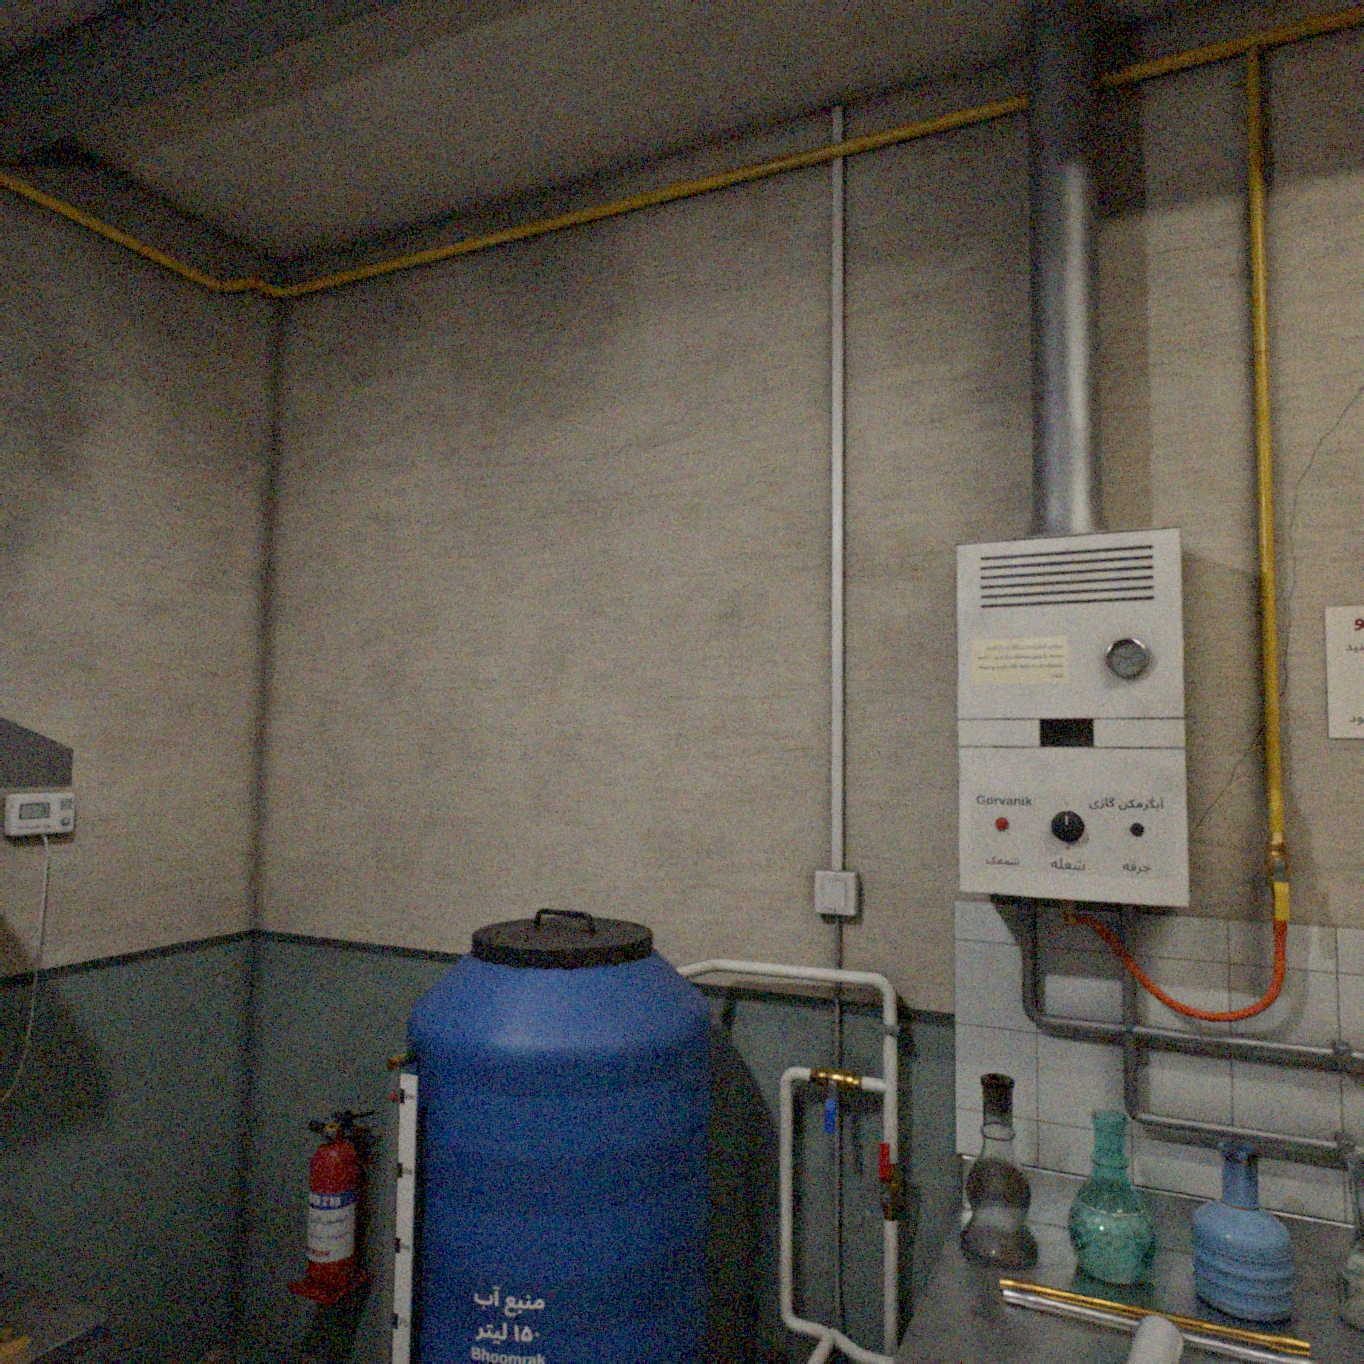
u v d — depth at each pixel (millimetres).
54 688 2101
